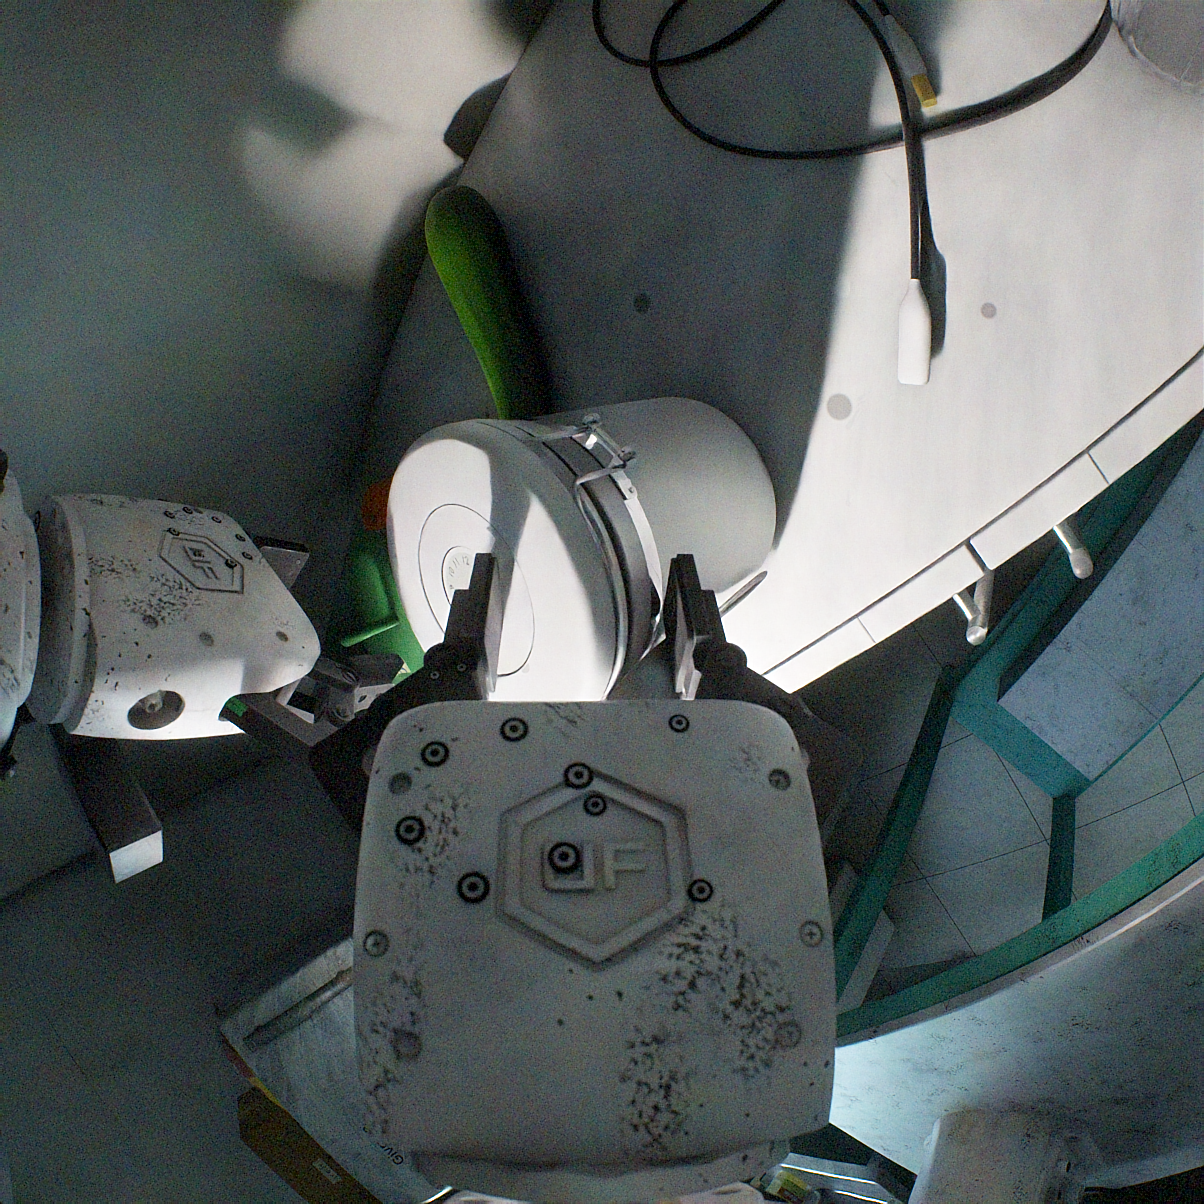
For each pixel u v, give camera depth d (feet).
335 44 0.635
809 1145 4.119
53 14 0.246
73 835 2.433
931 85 0.501
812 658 0.989
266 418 1.389
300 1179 1.733
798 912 0.307
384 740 0.394
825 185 0.670
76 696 0.396
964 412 0.677
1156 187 0.368
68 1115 1.578
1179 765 2.660
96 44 0.346
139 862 0.502
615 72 0.775
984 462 0.682
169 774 2.872
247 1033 1.608
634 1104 0.221
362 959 0.277
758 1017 0.258
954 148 0.529
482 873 0.318
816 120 0.628
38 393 0.767
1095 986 0.676
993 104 0.462
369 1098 0.219
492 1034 0.247
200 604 0.532
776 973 0.278
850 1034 1.236
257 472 1.541
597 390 1.085
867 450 0.794
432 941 0.285
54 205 0.517
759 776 0.378
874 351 0.731
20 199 0.454
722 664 0.515
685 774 0.377
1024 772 3.198
